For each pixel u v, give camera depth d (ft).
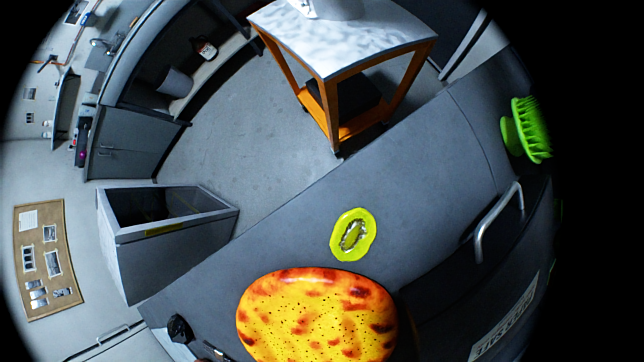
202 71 3.096
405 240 0.388
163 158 4.892
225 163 3.881
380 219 0.415
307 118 3.046
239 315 0.561
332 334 0.451
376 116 1.964
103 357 0.621
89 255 2.093
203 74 3.087
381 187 0.405
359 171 0.425
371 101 1.733
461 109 0.240
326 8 0.531
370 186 0.418
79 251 1.862
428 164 0.337
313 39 0.719
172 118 3.526
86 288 1.656
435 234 0.344
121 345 0.969
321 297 0.440
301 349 0.515
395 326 0.352
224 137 3.829
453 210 0.311
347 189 0.444
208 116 3.983
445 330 0.170
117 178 3.707
